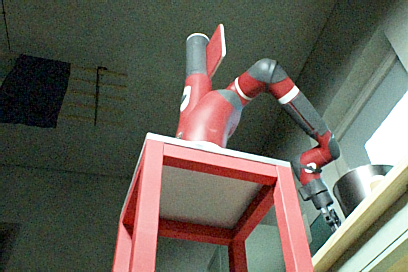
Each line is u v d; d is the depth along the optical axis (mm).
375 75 2405
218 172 834
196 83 1165
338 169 2649
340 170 2623
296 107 1515
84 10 2757
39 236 3463
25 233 3456
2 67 2717
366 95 2462
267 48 3000
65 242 3475
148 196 713
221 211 1000
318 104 2771
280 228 795
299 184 2881
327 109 2645
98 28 2855
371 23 2290
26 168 3889
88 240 3531
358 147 2508
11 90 2416
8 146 3707
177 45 2964
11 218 3519
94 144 3713
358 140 2520
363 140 2467
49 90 2490
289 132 3198
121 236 943
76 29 2859
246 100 1587
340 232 1085
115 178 4033
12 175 3805
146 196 711
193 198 958
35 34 2885
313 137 1561
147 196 712
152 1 2716
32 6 2734
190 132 999
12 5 2729
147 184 729
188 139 984
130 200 899
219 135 1013
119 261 902
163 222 1005
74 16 2788
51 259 3354
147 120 3506
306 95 2986
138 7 2745
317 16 2826
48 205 3675
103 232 3612
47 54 3004
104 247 3520
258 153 3852
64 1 2710
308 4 2760
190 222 1033
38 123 2341
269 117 3511
